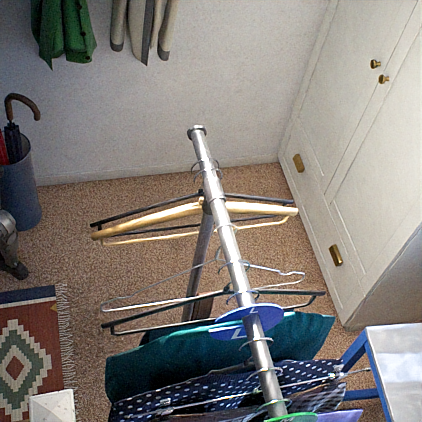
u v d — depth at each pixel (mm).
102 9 2051
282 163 2885
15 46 2091
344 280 2374
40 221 2624
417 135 1780
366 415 2299
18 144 2127
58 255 2534
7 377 2195
